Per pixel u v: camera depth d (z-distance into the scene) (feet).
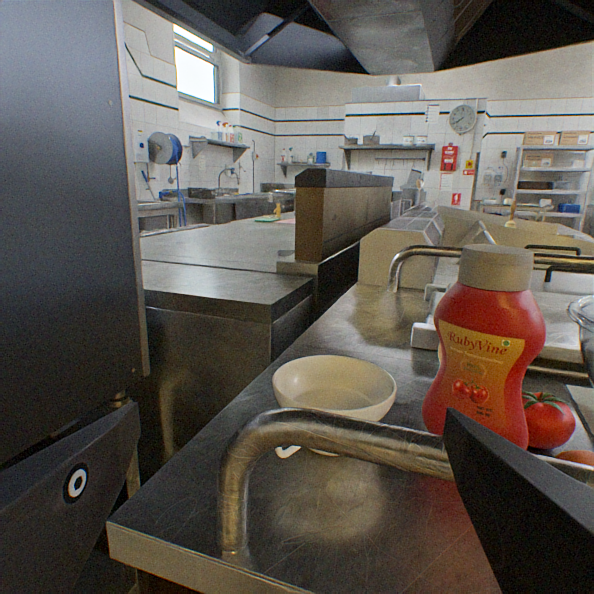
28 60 1.953
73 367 2.389
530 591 0.280
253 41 11.754
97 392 2.580
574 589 0.243
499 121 21.381
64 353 2.321
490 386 1.125
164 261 4.008
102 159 2.419
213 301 2.831
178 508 1.012
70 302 2.321
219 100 21.006
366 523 0.983
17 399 2.089
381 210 6.239
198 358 2.990
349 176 4.157
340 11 6.862
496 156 21.799
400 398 1.558
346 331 2.243
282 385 1.307
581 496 0.263
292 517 0.994
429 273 3.124
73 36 2.158
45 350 2.207
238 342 2.844
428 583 0.839
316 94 24.051
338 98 23.708
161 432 3.285
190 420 3.155
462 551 0.914
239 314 2.787
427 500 1.059
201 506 1.020
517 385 1.116
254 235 6.013
